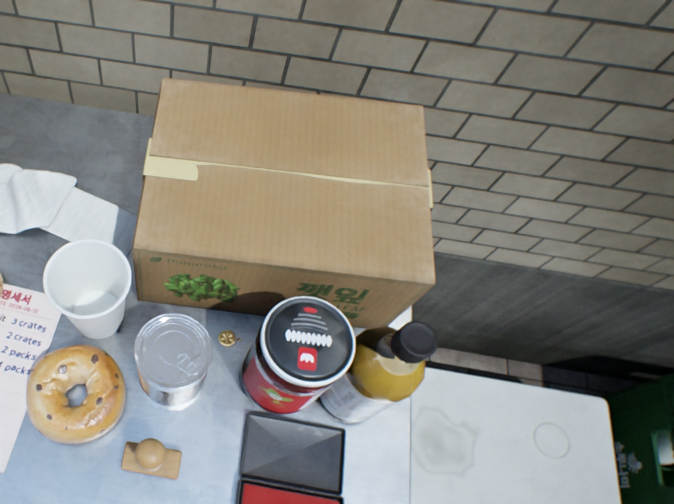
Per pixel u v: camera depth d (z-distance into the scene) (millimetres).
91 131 767
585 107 673
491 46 620
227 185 566
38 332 648
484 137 747
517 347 1340
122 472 589
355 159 581
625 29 575
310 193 564
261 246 538
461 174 822
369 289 557
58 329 651
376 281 540
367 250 539
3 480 584
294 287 575
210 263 549
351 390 525
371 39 640
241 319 660
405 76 679
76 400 619
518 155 766
